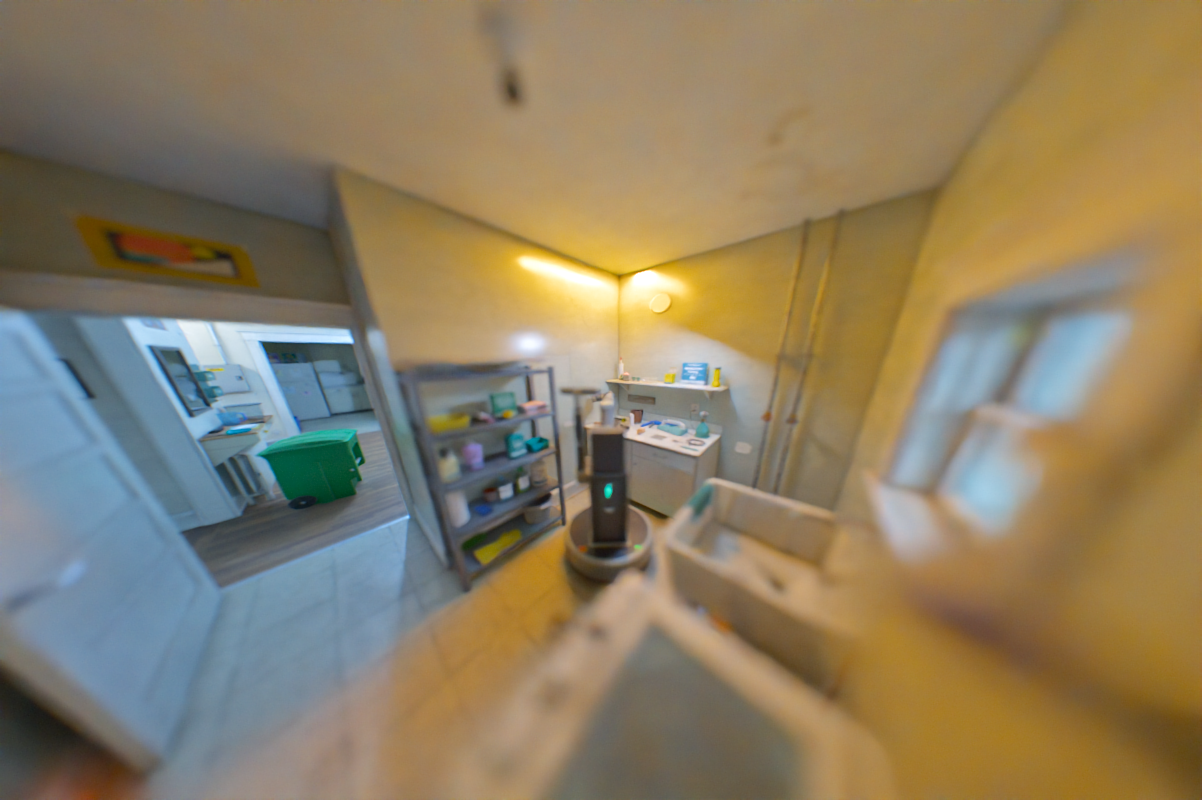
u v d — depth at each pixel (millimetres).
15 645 613
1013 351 639
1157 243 285
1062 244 381
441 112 743
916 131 822
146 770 788
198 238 1141
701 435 1926
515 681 1007
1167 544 225
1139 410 247
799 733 437
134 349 1633
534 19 540
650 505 2014
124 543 964
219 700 959
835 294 1387
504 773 395
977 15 540
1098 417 280
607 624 612
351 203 987
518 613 1273
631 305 2263
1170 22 329
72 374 1527
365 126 786
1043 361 592
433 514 1457
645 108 737
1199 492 214
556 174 1001
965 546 279
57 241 939
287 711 928
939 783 162
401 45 583
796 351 1562
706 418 2058
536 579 1466
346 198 975
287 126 783
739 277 1665
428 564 1580
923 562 260
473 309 1398
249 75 641
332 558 1634
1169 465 235
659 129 806
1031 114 578
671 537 953
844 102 725
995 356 656
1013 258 482
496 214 1279
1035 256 428
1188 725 189
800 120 779
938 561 258
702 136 833
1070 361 595
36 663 635
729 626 1200
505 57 575
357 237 1016
